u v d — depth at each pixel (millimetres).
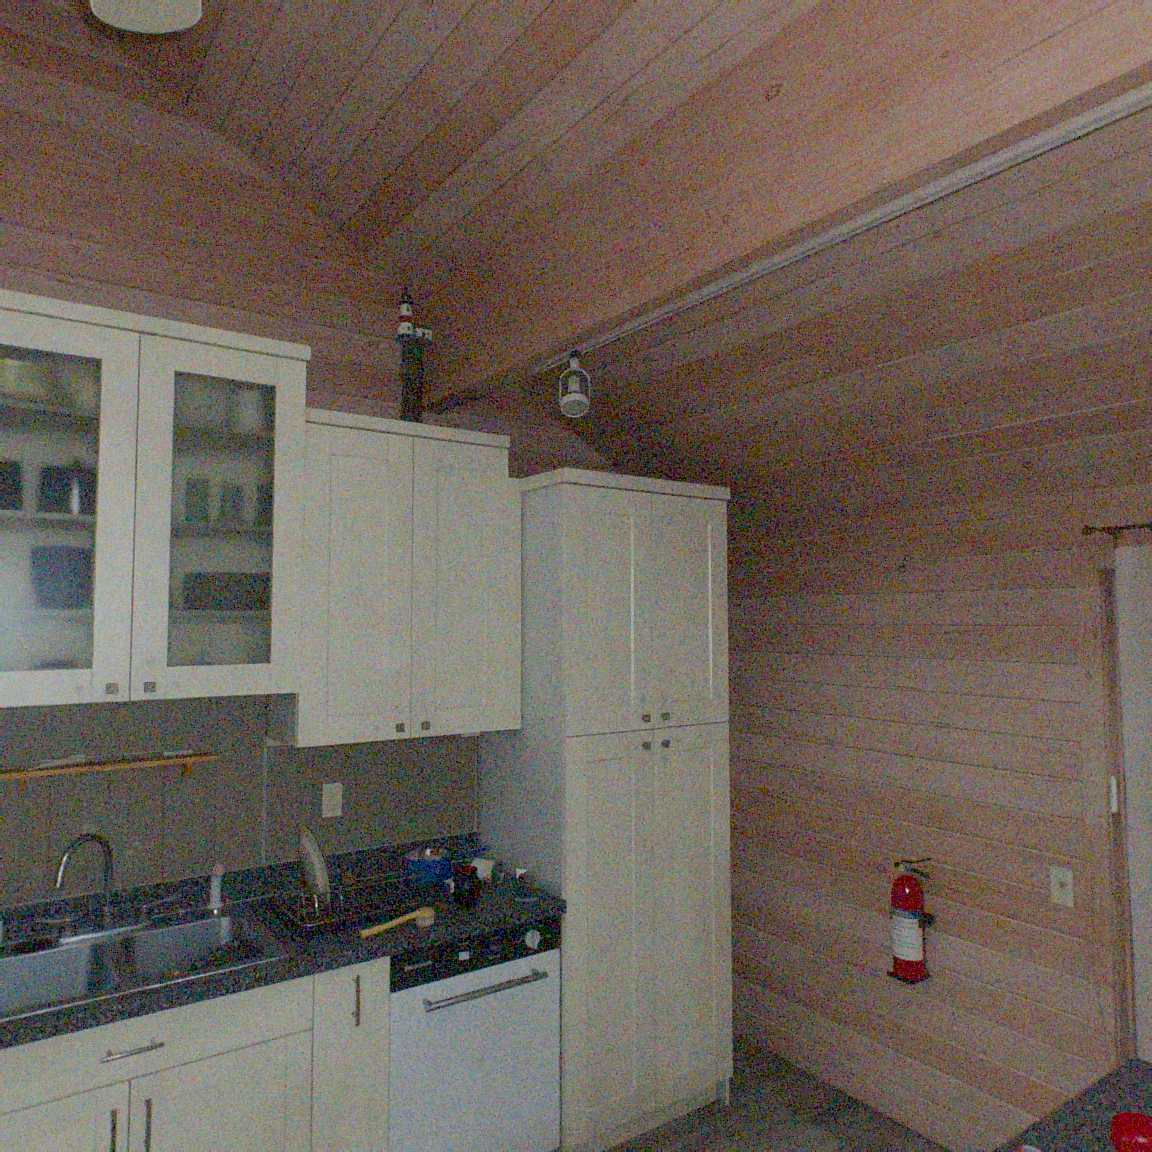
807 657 3500
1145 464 2435
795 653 3557
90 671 2264
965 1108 2890
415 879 2939
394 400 3210
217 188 2875
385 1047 2455
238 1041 2227
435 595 2886
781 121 1776
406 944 2468
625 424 3439
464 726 2927
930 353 2407
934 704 3031
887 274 2228
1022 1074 2740
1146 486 2501
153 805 2669
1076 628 2647
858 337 2471
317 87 2503
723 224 1907
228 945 2531
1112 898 2536
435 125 2438
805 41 1730
